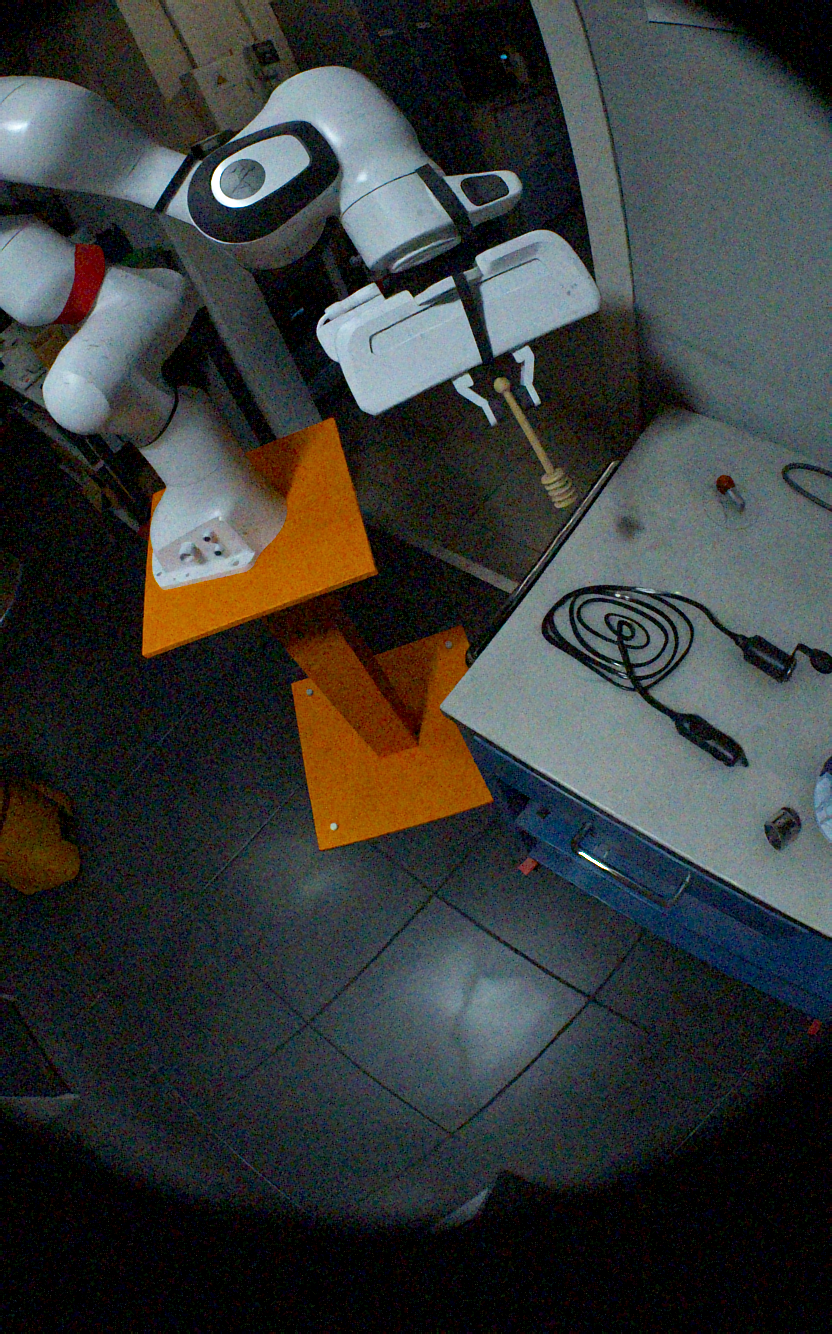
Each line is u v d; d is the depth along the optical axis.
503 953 1.095
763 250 0.462
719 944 0.637
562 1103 0.821
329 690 1.173
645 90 0.399
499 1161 0.757
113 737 1.756
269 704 1.666
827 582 0.498
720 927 0.653
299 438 0.963
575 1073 0.862
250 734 1.624
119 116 0.367
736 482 0.607
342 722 1.552
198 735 1.671
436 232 0.370
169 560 0.831
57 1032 1.160
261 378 1.572
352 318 0.412
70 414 0.553
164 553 0.819
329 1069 1.007
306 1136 0.892
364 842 1.351
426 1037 1.014
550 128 2.609
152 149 0.412
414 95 2.056
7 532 2.754
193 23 1.555
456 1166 0.771
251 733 1.626
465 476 1.959
